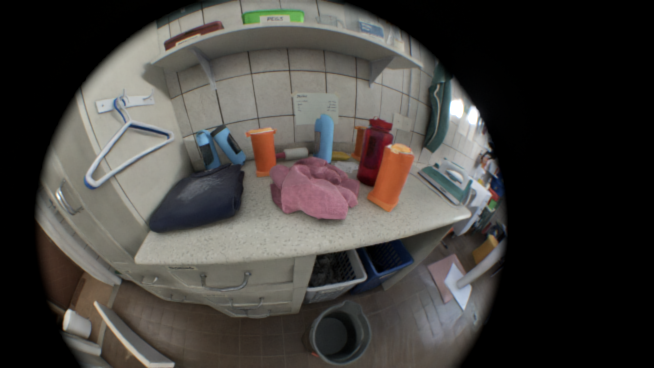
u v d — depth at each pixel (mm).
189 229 317
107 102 115
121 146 213
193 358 659
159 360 520
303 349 697
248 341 770
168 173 440
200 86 368
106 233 322
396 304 753
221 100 430
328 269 923
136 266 492
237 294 458
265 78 378
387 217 270
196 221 293
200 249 268
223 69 330
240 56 297
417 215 260
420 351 417
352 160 535
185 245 280
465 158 449
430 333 469
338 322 781
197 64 286
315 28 136
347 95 413
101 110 109
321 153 440
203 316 907
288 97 442
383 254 850
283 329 814
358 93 397
